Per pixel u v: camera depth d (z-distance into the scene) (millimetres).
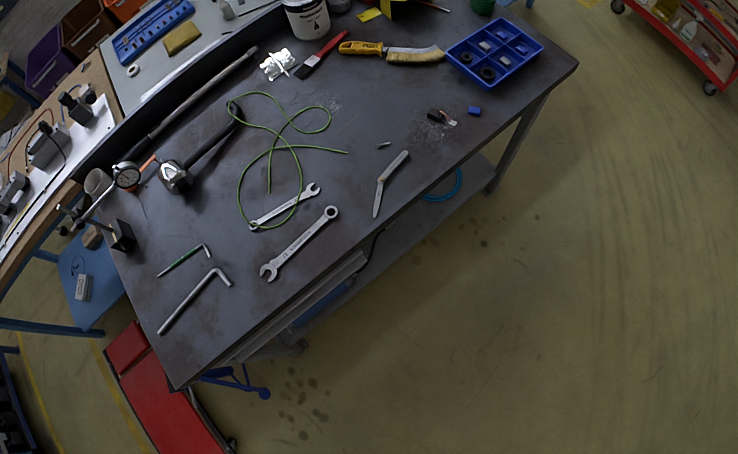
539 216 1573
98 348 1637
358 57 844
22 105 2027
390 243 1416
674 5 1574
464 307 1499
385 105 790
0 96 1516
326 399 1452
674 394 1223
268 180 769
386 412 1408
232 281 711
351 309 1555
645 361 1304
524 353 1408
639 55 1784
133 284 738
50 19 1729
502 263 1533
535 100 764
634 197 1534
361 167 751
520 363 1398
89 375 1596
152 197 800
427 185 721
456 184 1442
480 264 1544
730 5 1232
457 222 1613
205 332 686
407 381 1437
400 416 1396
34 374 1635
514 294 1487
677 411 1192
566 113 1712
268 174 773
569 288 1460
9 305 1816
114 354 1485
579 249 1503
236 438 1435
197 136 834
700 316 1305
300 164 771
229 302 699
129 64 1009
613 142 1633
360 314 1544
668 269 1406
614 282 1435
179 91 848
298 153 780
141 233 774
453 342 1462
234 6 1012
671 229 1458
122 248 726
